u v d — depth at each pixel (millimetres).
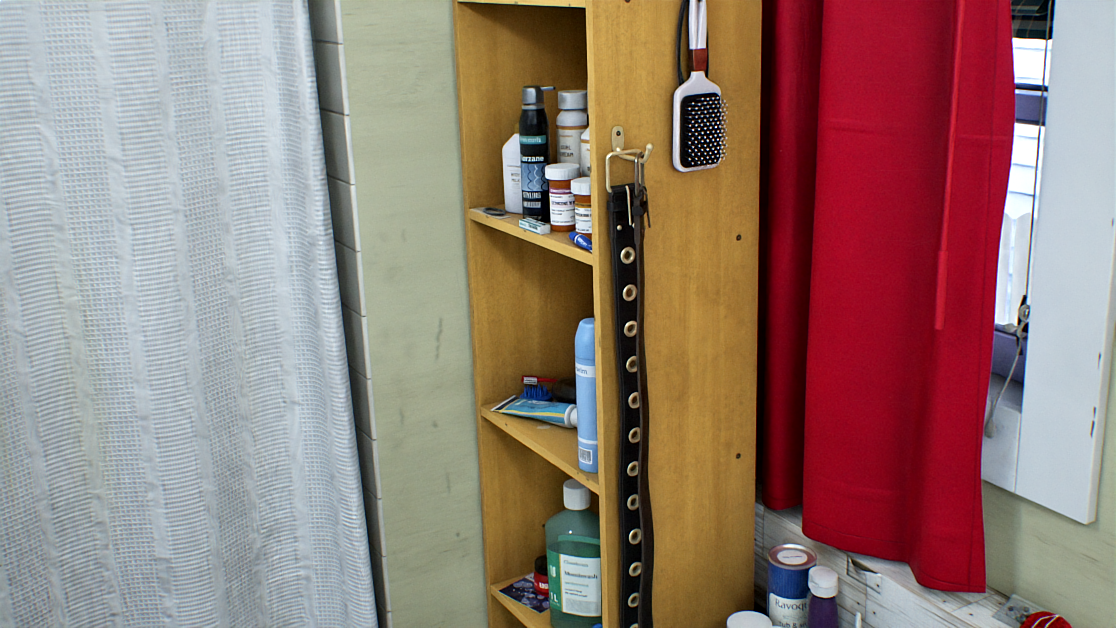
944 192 1567
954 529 1604
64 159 1710
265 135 1858
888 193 1605
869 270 1641
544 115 1792
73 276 1759
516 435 1943
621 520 1725
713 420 1792
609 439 1700
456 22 1869
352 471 1953
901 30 1543
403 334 1984
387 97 1874
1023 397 1556
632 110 1592
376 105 1868
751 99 1689
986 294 1503
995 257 1487
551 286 2067
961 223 1496
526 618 2036
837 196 1645
